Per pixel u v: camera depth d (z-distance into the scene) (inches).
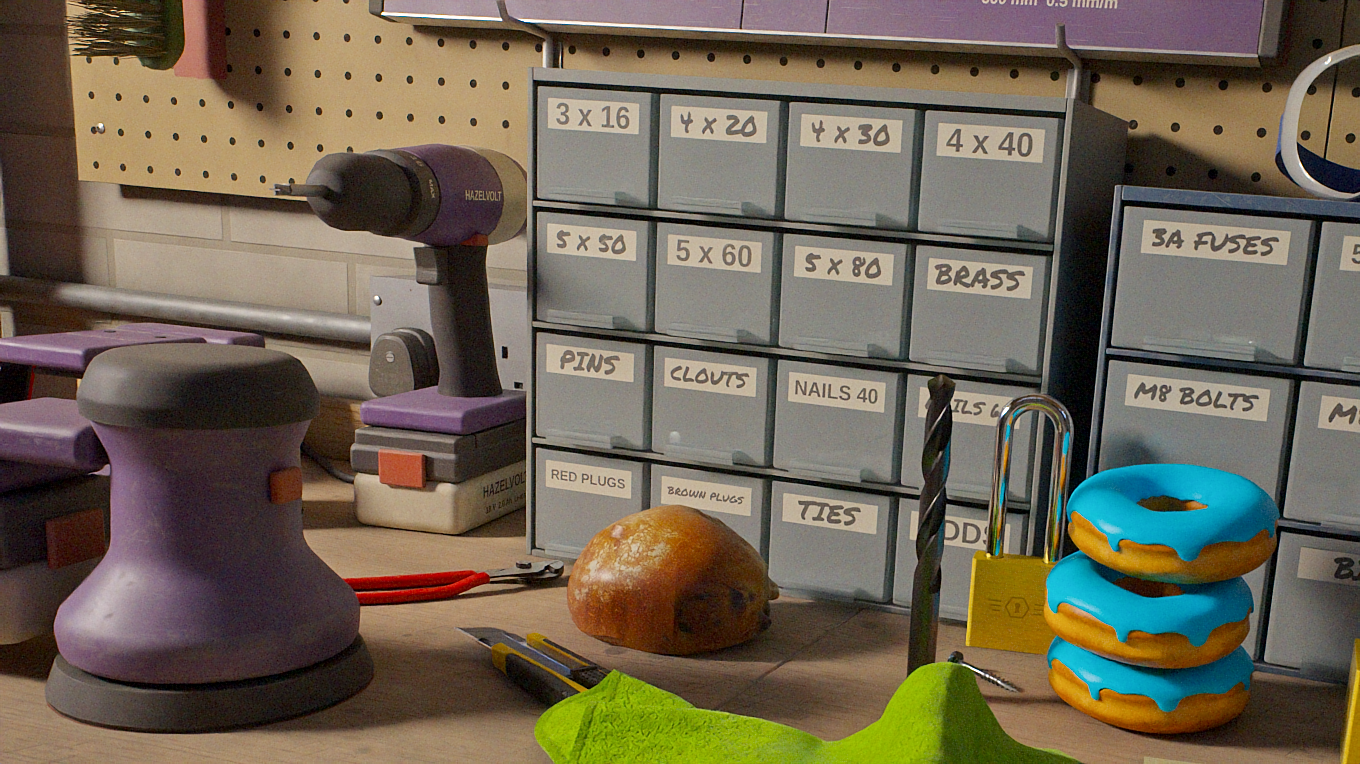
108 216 43.77
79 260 44.44
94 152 42.21
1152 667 24.25
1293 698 27.57
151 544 22.10
